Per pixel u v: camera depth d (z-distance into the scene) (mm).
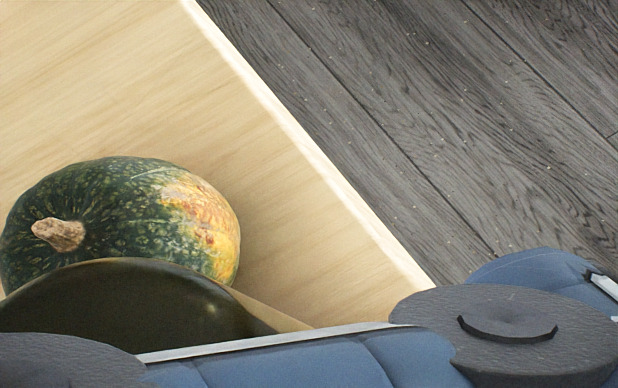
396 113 1432
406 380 78
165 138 413
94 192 353
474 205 1350
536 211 1321
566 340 84
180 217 347
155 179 355
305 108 1479
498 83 1401
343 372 77
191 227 348
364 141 1431
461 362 80
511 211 1331
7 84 448
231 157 400
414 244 1356
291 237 380
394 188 1393
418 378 78
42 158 428
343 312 364
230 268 357
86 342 78
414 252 1352
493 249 1321
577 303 90
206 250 349
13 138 436
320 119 1465
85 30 445
